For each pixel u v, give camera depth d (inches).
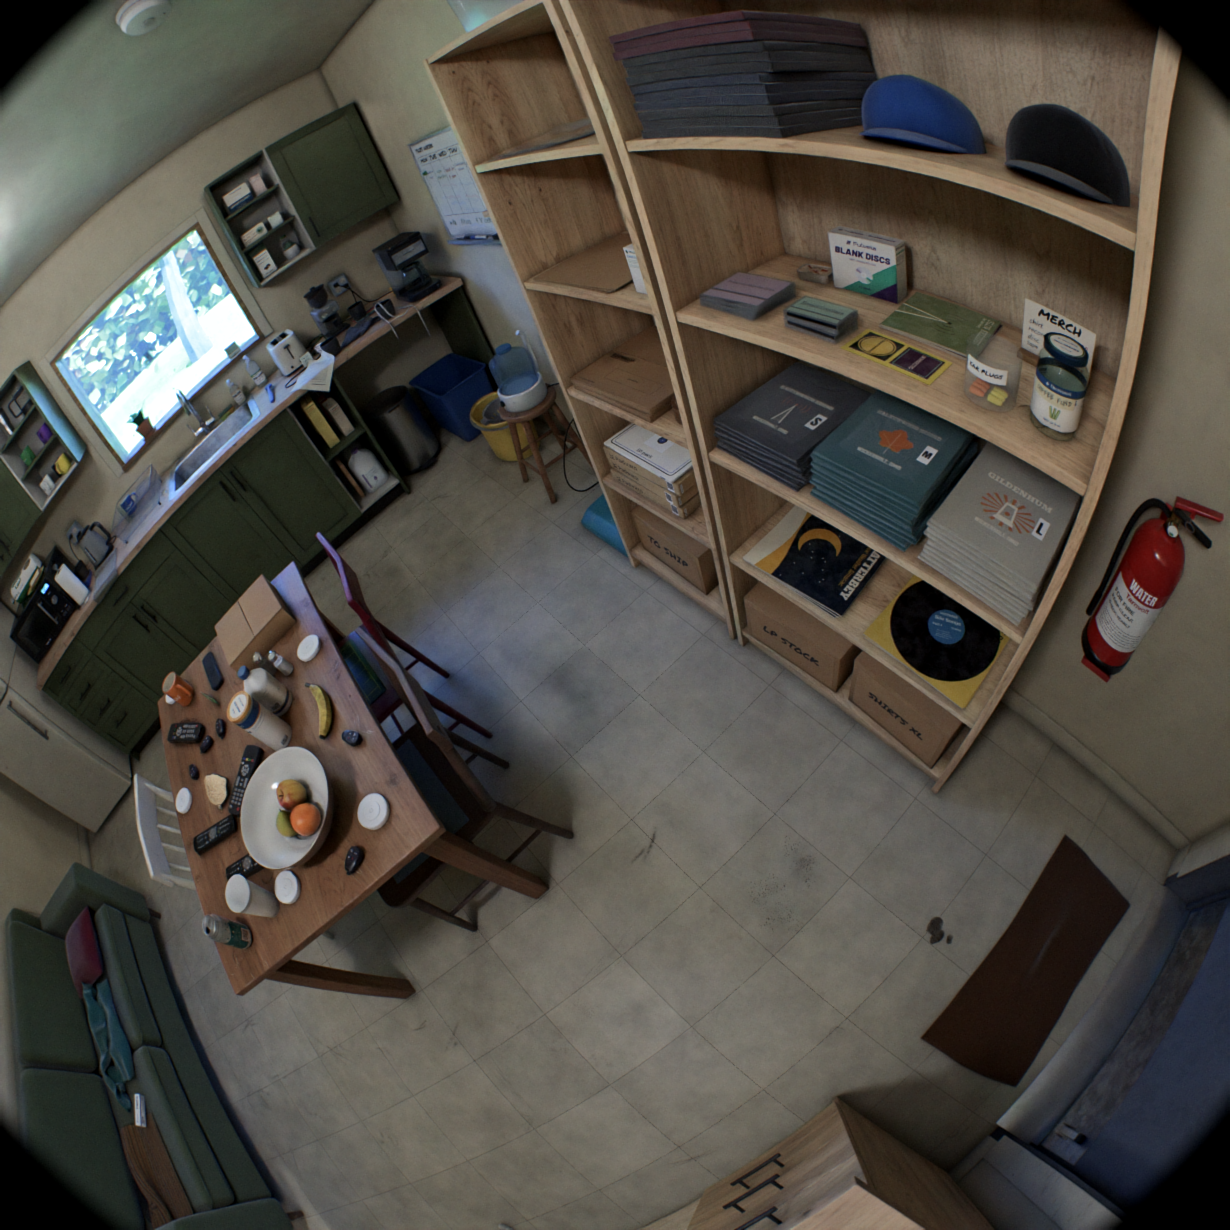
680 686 76.15
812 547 59.38
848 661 61.99
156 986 55.02
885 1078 39.53
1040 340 26.16
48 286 51.45
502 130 40.63
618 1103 45.98
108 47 14.39
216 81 37.46
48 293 52.35
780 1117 40.34
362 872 40.03
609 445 69.46
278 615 57.75
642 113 25.84
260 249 79.63
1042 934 41.57
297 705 52.36
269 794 44.53
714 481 54.02
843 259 34.80
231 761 50.61
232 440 87.32
